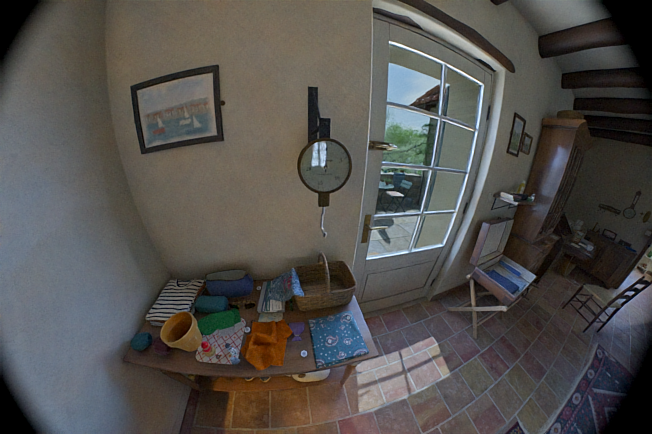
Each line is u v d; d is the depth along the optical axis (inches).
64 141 8.02
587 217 47.32
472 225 40.99
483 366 29.35
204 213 25.67
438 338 41.80
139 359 13.46
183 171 21.85
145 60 12.73
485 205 38.52
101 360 9.64
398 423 22.58
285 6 13.90
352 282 27.90
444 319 48.07
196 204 24.67
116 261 16.66
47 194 6.77
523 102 24.93
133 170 19.34
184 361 15.60
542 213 33.66
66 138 8.20
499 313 44.10
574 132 19.32
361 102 22.33
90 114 10.74
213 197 24.83
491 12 14.07
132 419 9.24
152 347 15.79
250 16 13.82
